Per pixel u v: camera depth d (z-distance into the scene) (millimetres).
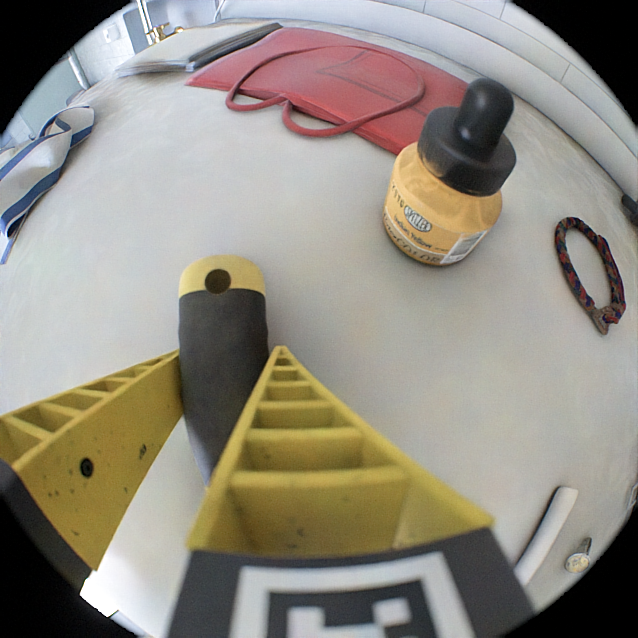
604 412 106
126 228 135
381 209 139
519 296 127
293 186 143
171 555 84
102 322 117
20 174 116
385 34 249
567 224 137
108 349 113
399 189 102
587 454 99
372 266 129
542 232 142
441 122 76
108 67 650
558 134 197
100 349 113
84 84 762
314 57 191
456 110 78
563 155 181
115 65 621
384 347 117
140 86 203
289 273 127
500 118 58
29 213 146
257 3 261
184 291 89
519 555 83
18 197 126
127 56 543
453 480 100
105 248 131
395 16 211
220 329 86
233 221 135
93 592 545
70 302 120
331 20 261
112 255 129
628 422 102
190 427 79
